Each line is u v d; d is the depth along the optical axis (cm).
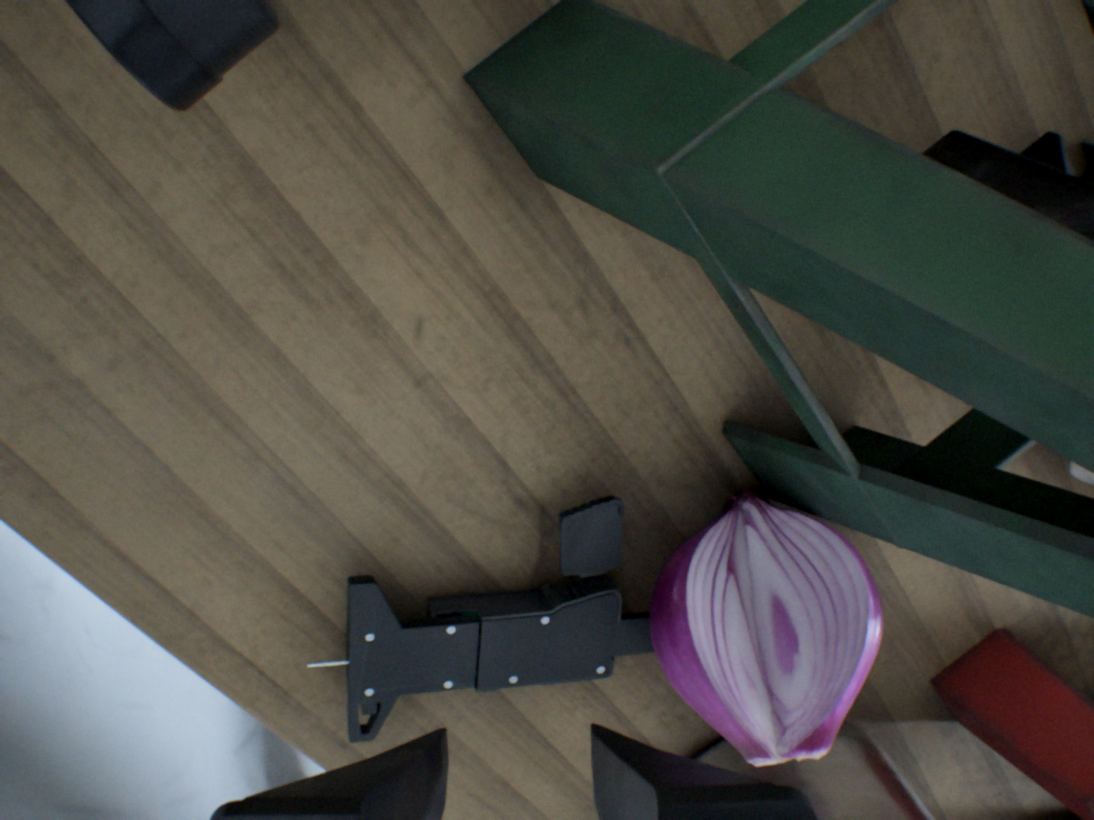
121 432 28.9
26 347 27.2
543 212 29.6
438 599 33.8
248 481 30.7
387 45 26.5
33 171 25.4
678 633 31.5
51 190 25.7
